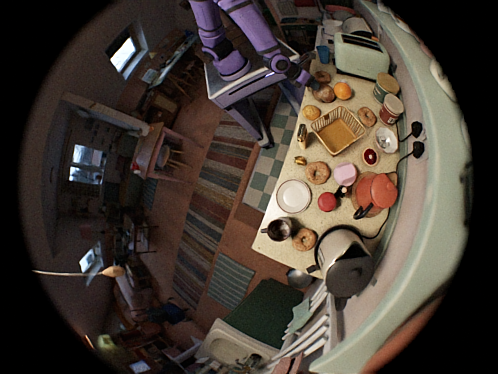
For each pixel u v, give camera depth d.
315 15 0.844
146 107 1.890
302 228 0.472
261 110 1.655
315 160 0.499
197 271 1.779
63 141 0.993
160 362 1.060
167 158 1.640
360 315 0.206
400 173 0.308
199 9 0.183
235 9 0.158
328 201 0.406
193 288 1.785
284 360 0.192
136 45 1.172
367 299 0.233
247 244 1.517
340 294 0.212
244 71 0.611
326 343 0.175
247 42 0.688
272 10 1.015
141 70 1.666
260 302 0.903
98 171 2.145
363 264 0.204
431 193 0.051
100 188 2.148
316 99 0.504
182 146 2.241
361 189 0.357
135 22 0.612
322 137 0.490
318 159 0.494
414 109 0.193
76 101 0.584
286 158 0.551
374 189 0.284
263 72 0.608
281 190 0.535
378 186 0.277
